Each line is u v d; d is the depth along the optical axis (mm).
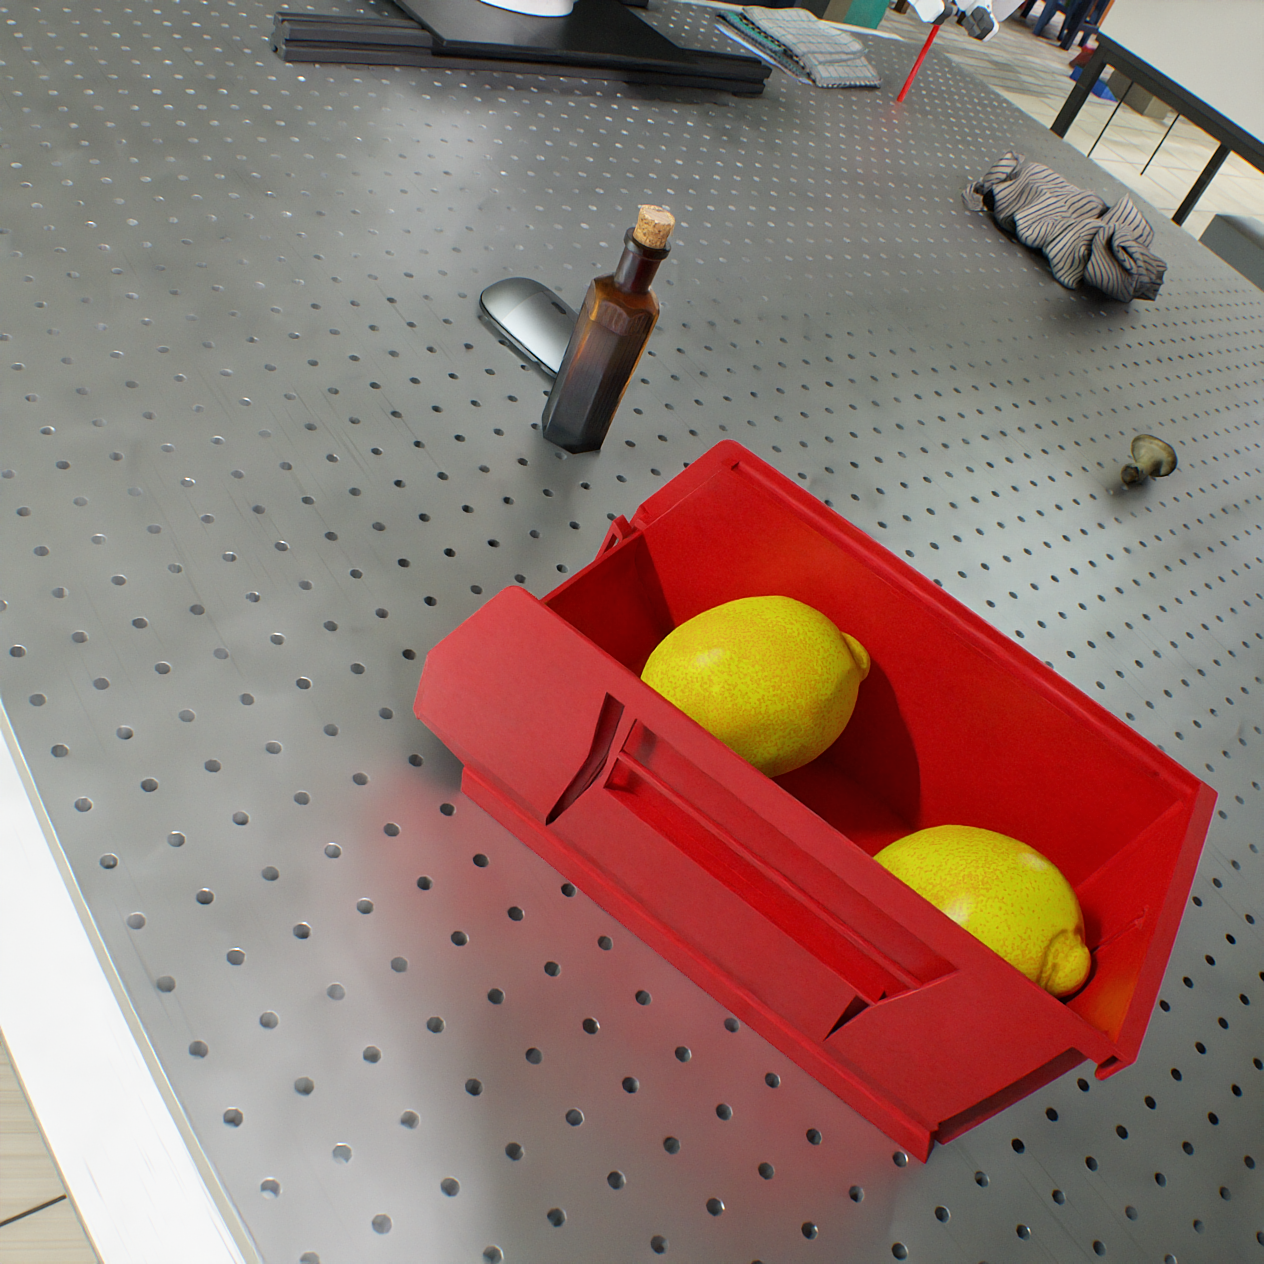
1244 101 2460
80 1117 825
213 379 587
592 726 402
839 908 388
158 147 731
